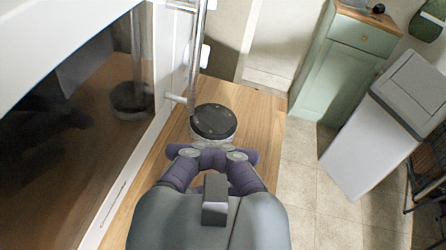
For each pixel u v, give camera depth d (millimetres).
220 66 1140
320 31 1512
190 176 210
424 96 969
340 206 1392
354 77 1471
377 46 1291
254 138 421
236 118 406
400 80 1043
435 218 1403
